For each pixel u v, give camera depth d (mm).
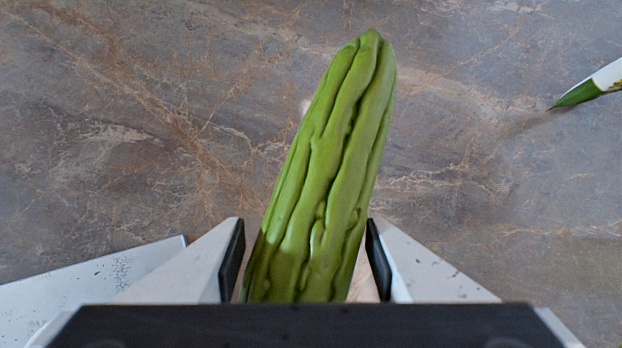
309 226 108
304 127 123
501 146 411
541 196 403
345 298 110
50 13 386
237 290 346
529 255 386
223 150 374
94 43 384
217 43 400
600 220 405
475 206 392
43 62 374
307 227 107
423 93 415
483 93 424
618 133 432
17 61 371
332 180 115
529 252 387
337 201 110
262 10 415
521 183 404
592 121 432
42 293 316
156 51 390
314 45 413
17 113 360
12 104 361
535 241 391
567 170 414
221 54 398
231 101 387
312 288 103
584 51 453
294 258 104
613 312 383
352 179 114
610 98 442
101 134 364
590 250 395
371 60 130
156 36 394
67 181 351
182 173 365
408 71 419
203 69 392
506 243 387
